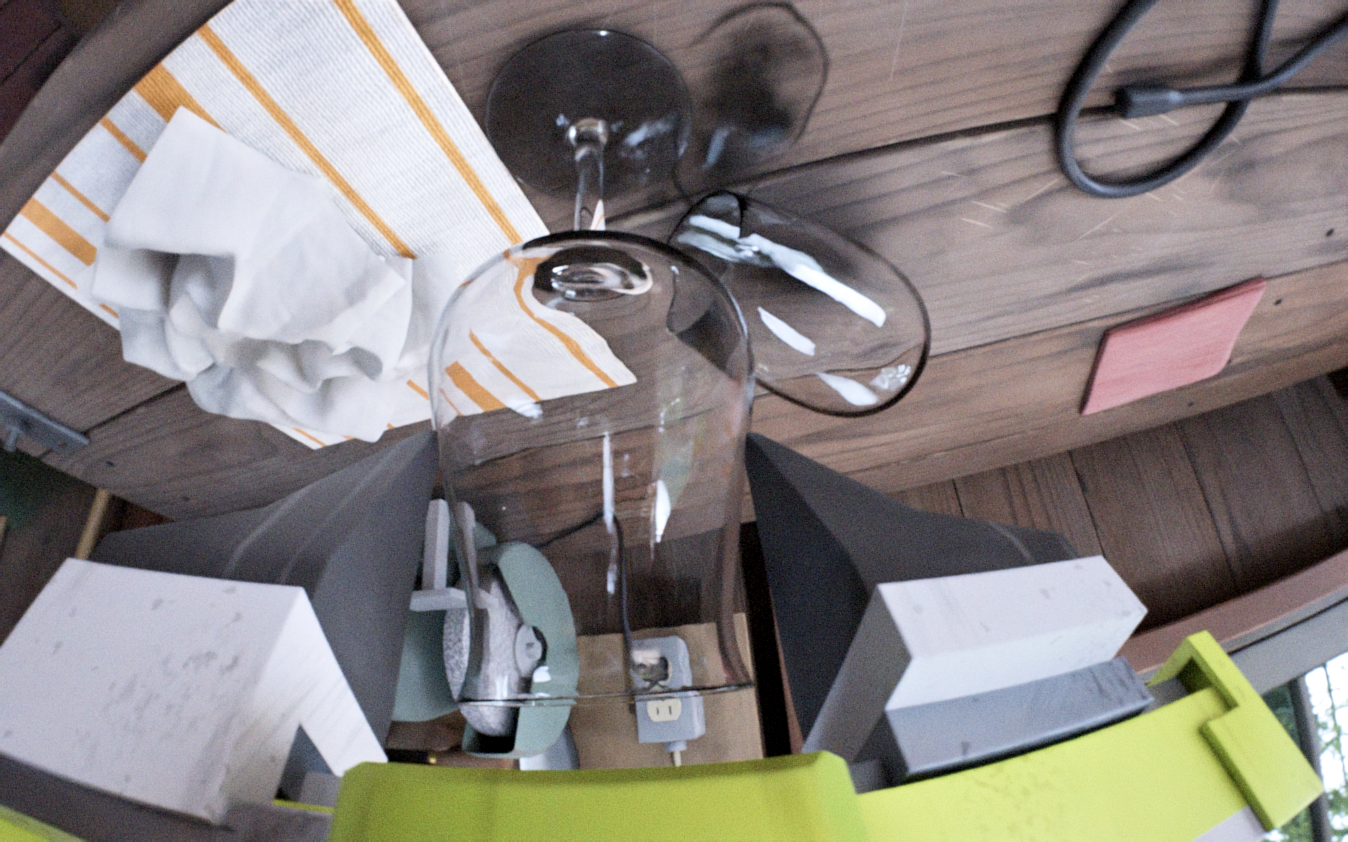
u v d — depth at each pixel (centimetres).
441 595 36.2
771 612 68.1
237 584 5.5
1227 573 51.0
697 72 19.1
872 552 7.3
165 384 31.6
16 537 78.8
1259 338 38.4
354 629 7.0
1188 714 5.6
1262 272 30.1
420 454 10.5
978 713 5.9
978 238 27.3
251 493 48.0
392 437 40.6
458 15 16.2
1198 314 33.1
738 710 54.8
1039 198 24.9
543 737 42.7
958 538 7.6
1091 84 18.3
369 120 18.7
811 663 8.3
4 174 15.9
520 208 23.5
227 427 37.2
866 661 6.6
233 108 17.0
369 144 19.6
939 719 5.9
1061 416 48.1
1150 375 40.6
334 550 6.6
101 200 18.6
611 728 57.4
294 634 5.4
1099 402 44.0
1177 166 22.0
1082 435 53.0
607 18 17.0
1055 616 6.0
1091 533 59.6
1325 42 13.9
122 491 46.1
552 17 16.8
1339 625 40.5
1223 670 5.9
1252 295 31.3
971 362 38.2
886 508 8.7
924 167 23.3
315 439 39.2
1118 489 60.5
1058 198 24.8
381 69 17.1
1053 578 6.5
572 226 25.2
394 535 8.9
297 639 5.4
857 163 23.1
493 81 18.6
